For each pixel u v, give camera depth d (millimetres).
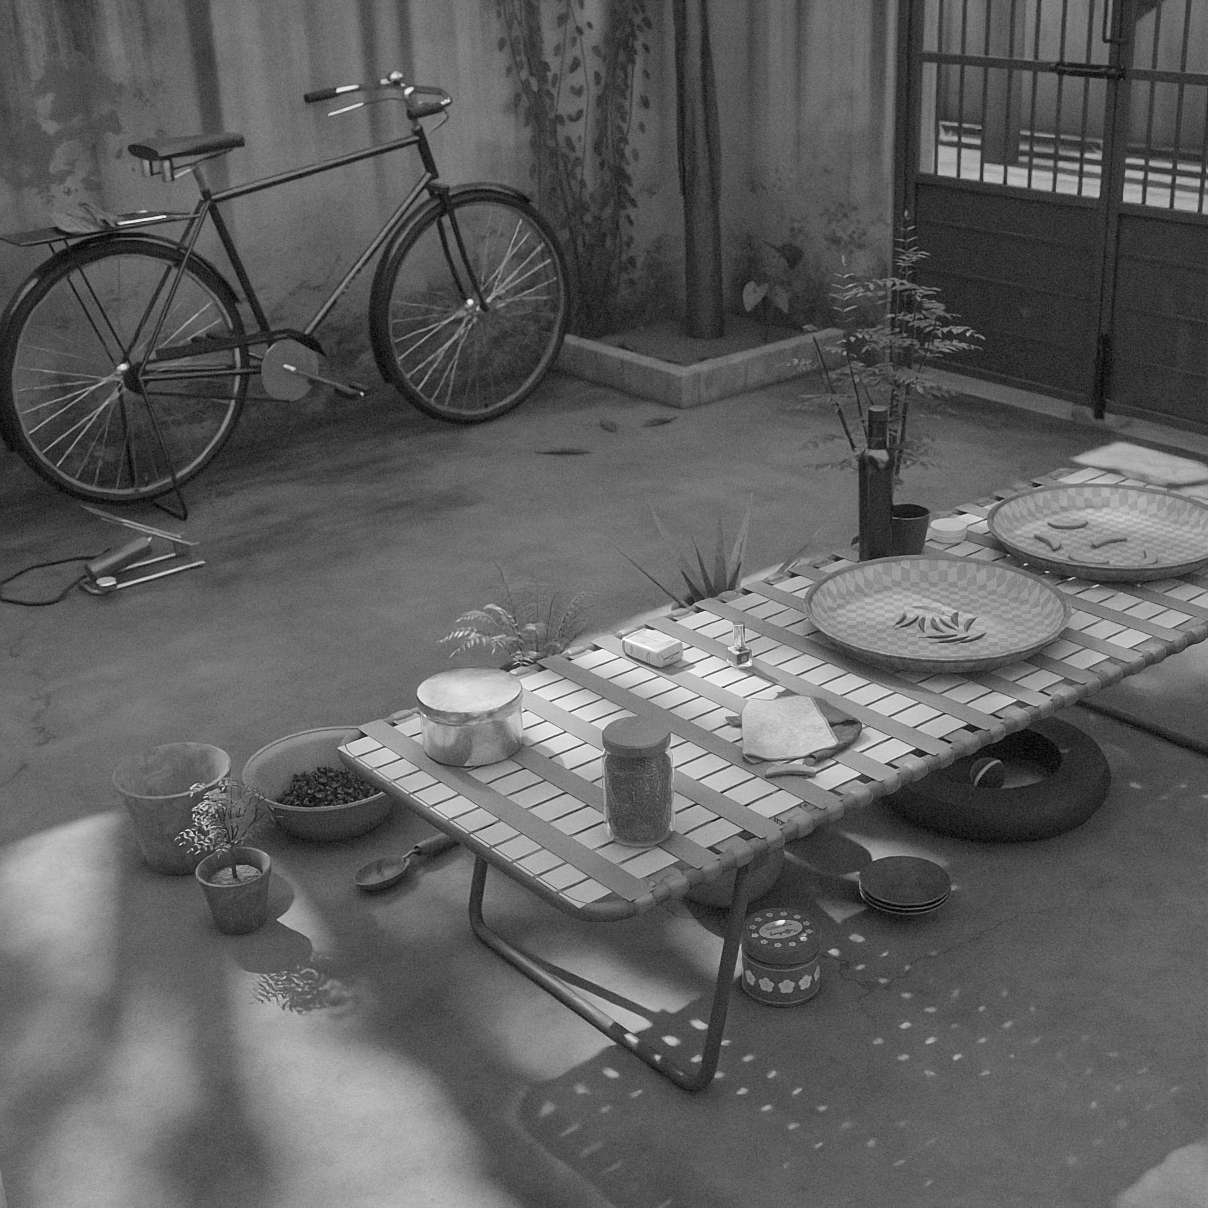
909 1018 2665
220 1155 2444
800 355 5792
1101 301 5118
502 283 5800
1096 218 5061
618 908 2230
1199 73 4675
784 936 2697
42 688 3848
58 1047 2680
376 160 5378
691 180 5844
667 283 6246
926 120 5604
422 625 4079
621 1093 2531
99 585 4254
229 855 2988
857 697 2738
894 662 2790
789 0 5700
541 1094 2536
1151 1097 2479
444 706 2555
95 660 3971
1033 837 3086
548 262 5893
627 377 5704
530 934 2908
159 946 2918
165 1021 2730
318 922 2965
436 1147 2441
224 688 3812
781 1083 2538
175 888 3081
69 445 5018
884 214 5635
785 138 5883
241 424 5343
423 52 5374
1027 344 5378
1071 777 3135
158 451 5196
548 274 5907
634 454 5150
